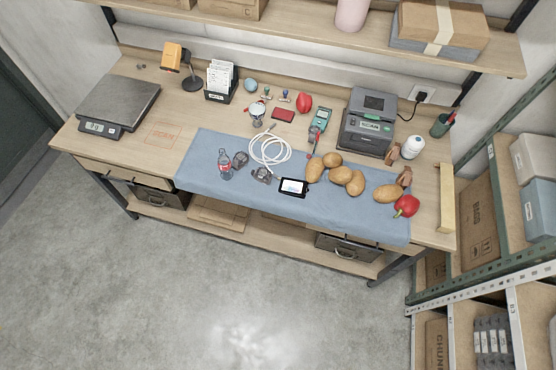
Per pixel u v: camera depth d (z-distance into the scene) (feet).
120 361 5.369
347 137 3.983
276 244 5.807
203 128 4.398
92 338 5.559
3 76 6.323
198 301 5.897
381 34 3.233
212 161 4.090
